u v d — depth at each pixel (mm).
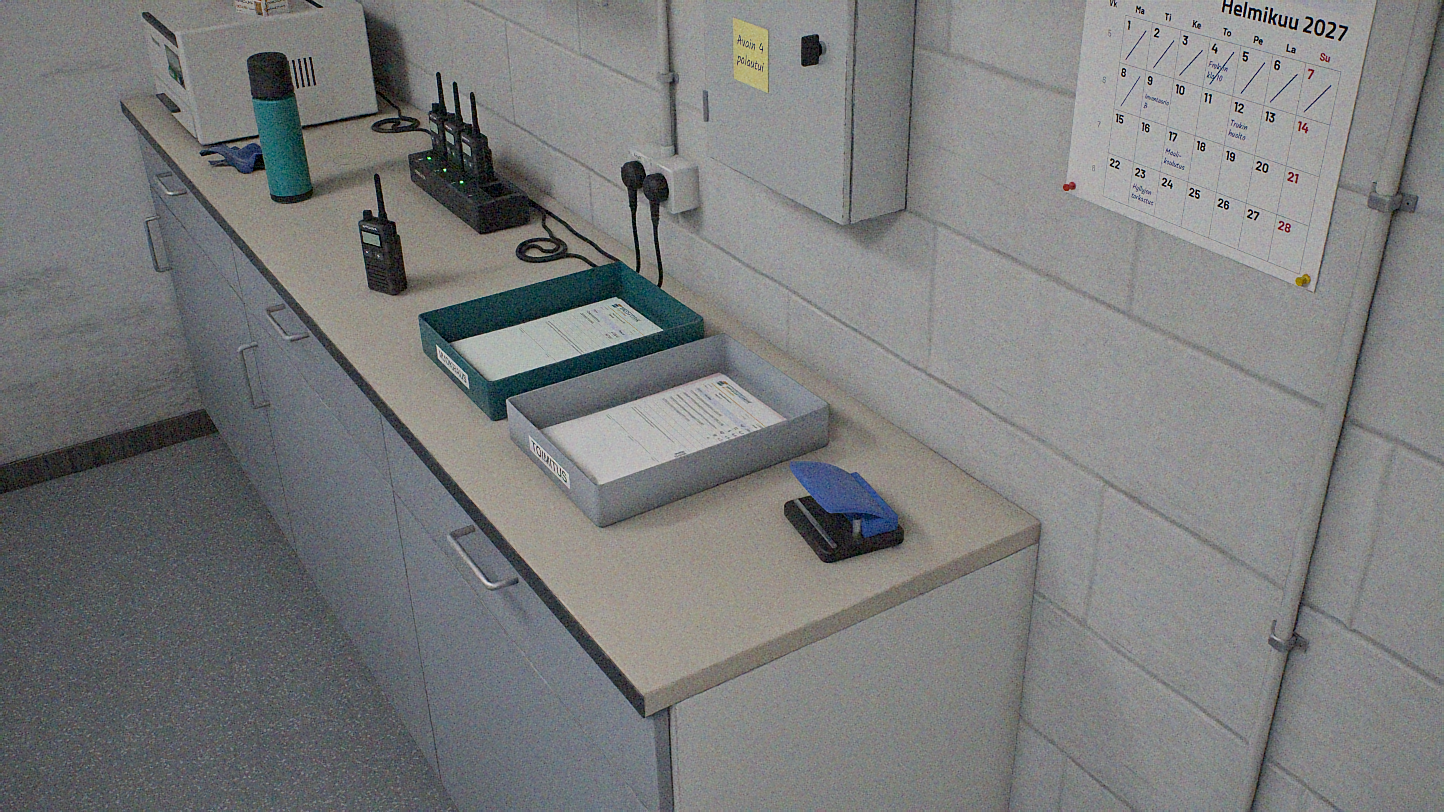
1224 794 1465
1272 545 1312
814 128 1591
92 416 3397
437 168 2508
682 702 1384
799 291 1902
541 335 2012
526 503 1646
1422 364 1123
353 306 2136
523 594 1640
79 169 3145
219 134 2807
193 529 3196
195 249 2920
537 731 1755
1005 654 1668
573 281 2089
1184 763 1505
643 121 2149
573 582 1508
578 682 1558
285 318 2344
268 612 2920
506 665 1790
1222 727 1439
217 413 3318
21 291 3185
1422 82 1043
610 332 2017
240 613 2918
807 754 1533
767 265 1955
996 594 1606
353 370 1965
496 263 2271
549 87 2410
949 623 1578
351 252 2322
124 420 3445
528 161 2584
